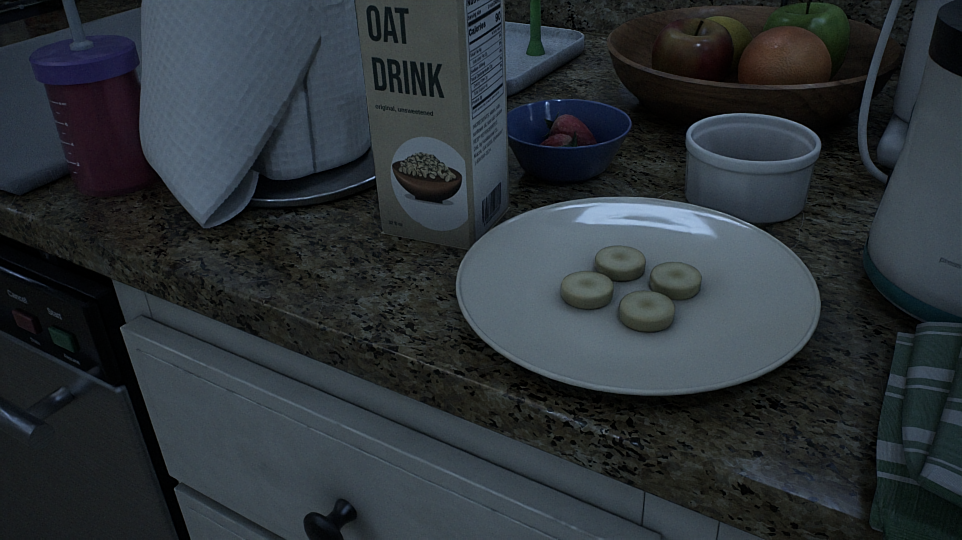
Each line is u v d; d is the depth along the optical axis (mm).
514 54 906
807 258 521
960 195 408
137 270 563
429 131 511
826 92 630
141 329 582
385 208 558
